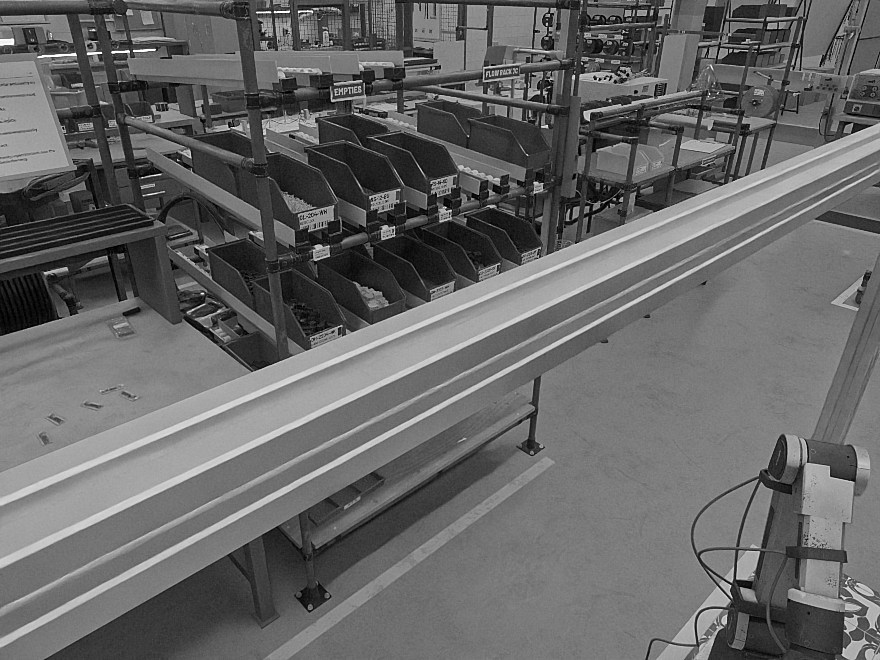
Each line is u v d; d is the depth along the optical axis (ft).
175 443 0.700
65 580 0.610
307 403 0.734
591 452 9.148
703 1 23.284
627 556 7.487
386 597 6.962
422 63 18.238
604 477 8.685
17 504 0.605
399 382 0.795
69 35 26.348
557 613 6.801
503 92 20.754
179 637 6.518
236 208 5.680
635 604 6.908
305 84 4.887
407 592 7.021
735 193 1.508
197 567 0.678
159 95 27.922
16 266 5.075
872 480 8.674
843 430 3.458
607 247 1.190
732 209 1.385
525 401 8.912
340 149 6.134
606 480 8.633
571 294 1.006
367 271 6.562
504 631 6.607
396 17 8.338
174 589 7.032
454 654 6.376
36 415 4.889
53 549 0.558
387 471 7.612
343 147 6.148
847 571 7.320
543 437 9.442
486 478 8.650
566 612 6.813
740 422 9.804
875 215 18.754
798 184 1.564
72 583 0.611
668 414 9.973
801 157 1.811
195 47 23.811
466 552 7.521
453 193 6.194
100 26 6.051
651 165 11.032
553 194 7.430
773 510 2.868
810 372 11.091
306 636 6.537
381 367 0.804
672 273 1.280
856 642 3.448
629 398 10.350
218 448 0.662
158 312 6.390
